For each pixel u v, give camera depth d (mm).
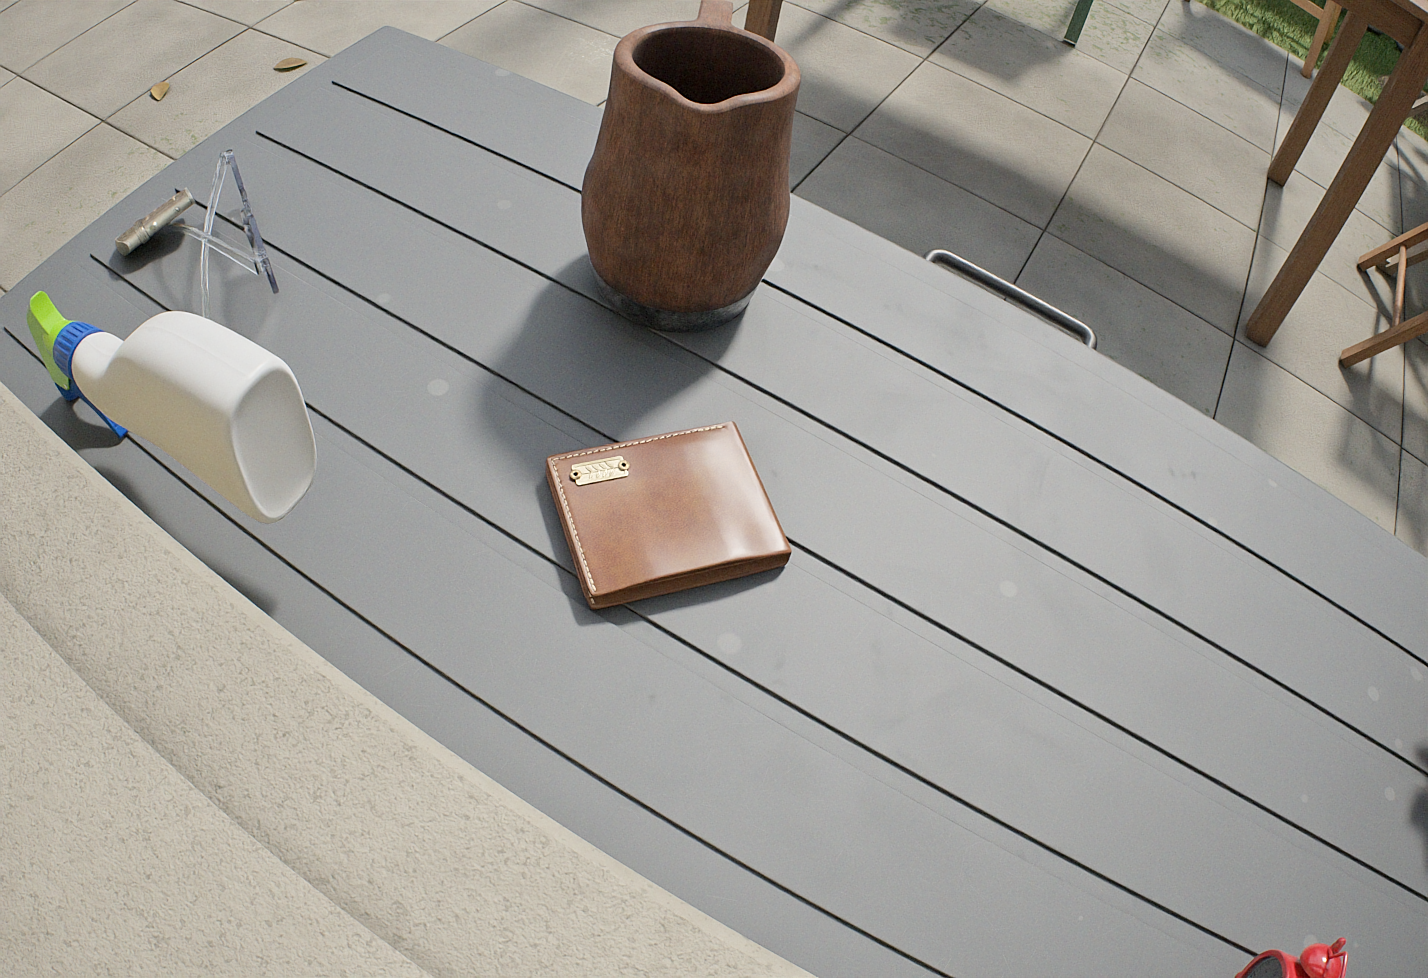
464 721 507
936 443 652
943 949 465
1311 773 543
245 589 530
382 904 179
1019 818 511
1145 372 1615
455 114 791
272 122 765
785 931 466
